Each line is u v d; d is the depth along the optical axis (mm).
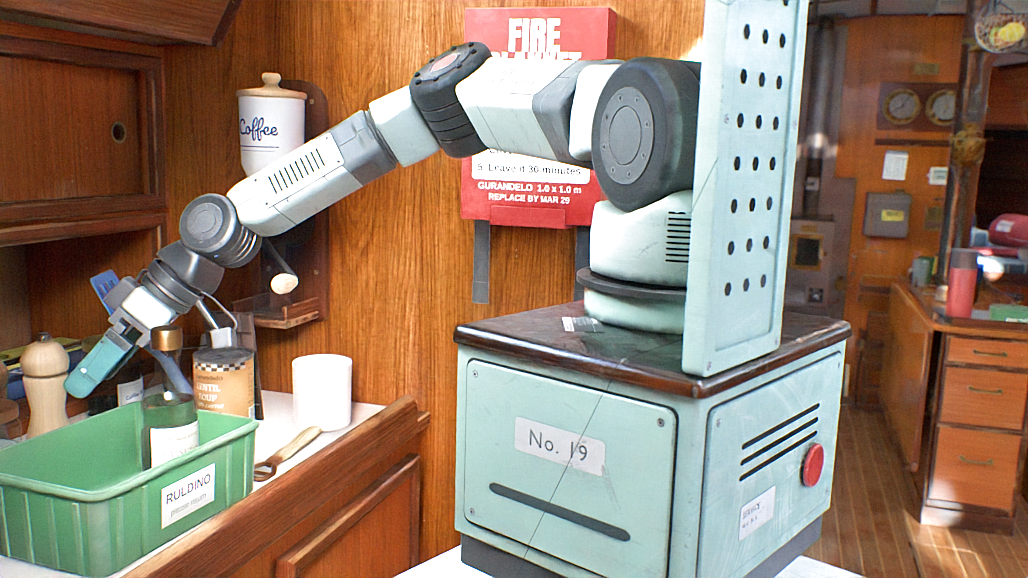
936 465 3075
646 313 638
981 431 3015
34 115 1143
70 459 930
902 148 4360
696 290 512
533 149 847
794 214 4545
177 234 1373
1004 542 3002
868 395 4457
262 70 1285
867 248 4434
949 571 2781
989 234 6049
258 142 1186
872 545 2946
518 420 614
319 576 1017
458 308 1252
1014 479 3004
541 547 614
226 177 1331
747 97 518
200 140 1334
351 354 1315
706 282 507
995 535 3055
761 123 537
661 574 551
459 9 1184
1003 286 5227
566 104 755
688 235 624
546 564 617
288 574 942
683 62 648
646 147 632
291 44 1265
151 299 975
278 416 1246
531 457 611
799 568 799
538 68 837
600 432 570
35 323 1484
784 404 622
